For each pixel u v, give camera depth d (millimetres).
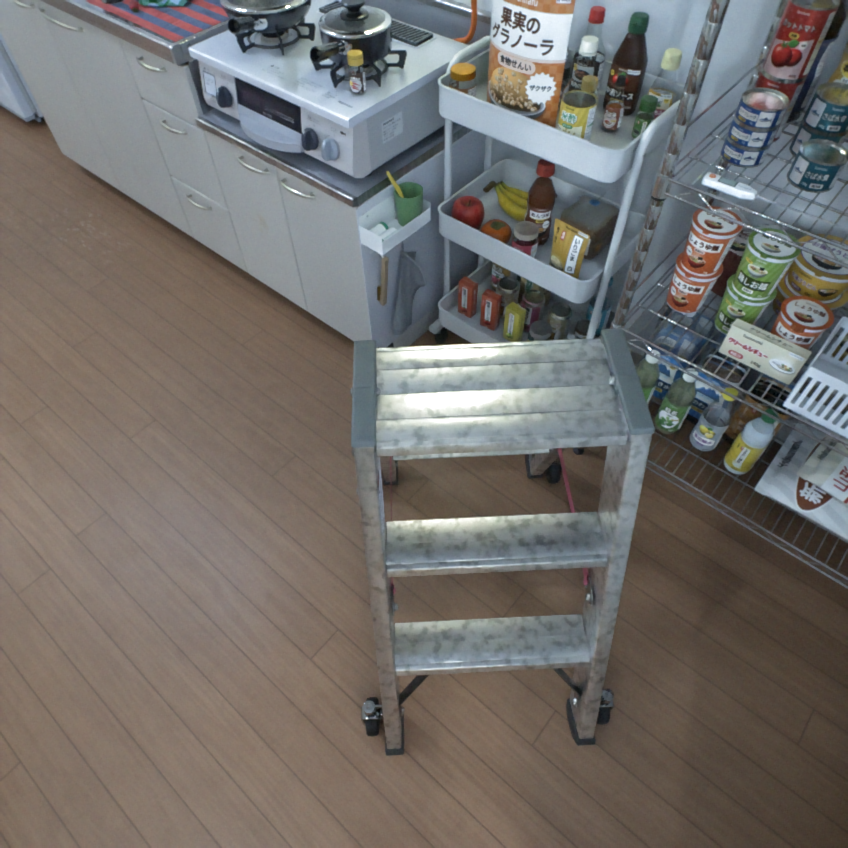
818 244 1298
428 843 1240
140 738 1363
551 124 1291
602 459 1768
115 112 2046
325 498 1710
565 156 1250
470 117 1345
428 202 1578
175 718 1386
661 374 1621
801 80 1062
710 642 1461
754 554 1589
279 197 1704
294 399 1920
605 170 1213
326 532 1649
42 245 2395
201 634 1496
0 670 1455
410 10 1674
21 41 2186
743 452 1498
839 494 1414
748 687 1401
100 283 2258
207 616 1522
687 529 1634
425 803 1281
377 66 1481
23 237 2427
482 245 1568
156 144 1995
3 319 2156
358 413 906
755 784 1289
